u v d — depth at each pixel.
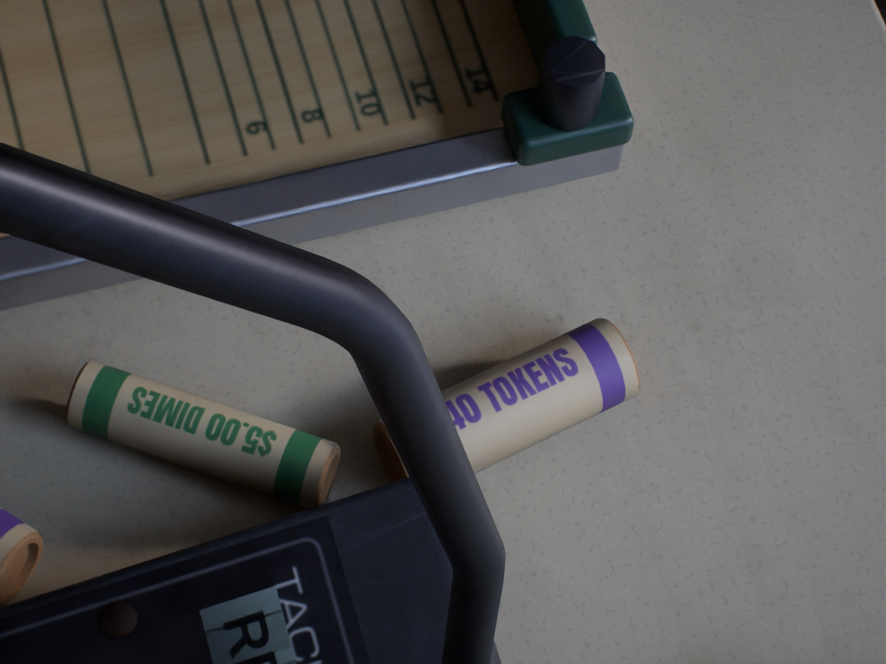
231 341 0.666
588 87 0.645
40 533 0.634
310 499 0.628
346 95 0.689
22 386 0.656
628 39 0.724
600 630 0.629
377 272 0.679
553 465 0.652
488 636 0.487
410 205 0.677
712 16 0.730
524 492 0.648
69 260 0.651
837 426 0.663
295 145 0.680
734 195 0.698
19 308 0.668
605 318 0.676
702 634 0.630
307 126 0.684
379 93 0.690
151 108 0.684
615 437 0.657
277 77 0.691
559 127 0.662
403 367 0.372
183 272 0.327
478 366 0.666
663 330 0.675
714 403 0.664
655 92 0.715
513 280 0.680
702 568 0.639
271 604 0.587
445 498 0.419
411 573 0.587
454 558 0.448
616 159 0.688
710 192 0.699
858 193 0.701
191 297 0.672
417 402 0.384
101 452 0.647
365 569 0.589
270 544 0.594
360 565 0.590
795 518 0.648
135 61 0.692
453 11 0.706
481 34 0.703
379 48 0.698
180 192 0.670
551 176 0.686
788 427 0.662
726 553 0.642
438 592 0.584
